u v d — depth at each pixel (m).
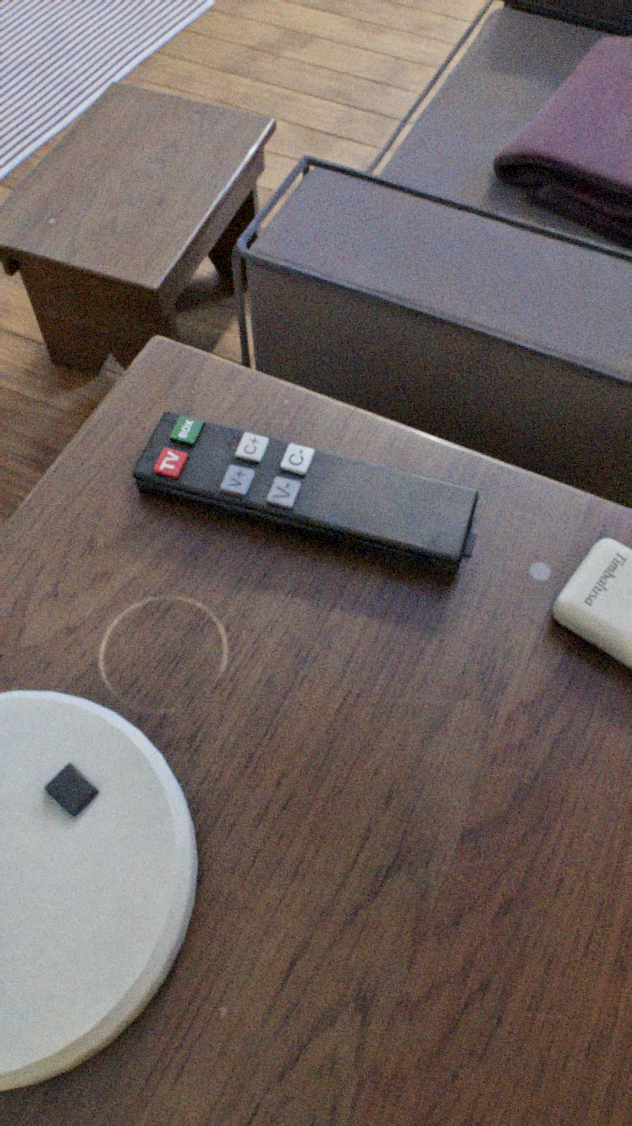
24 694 0.411
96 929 0.356
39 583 0.468
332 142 1.630
